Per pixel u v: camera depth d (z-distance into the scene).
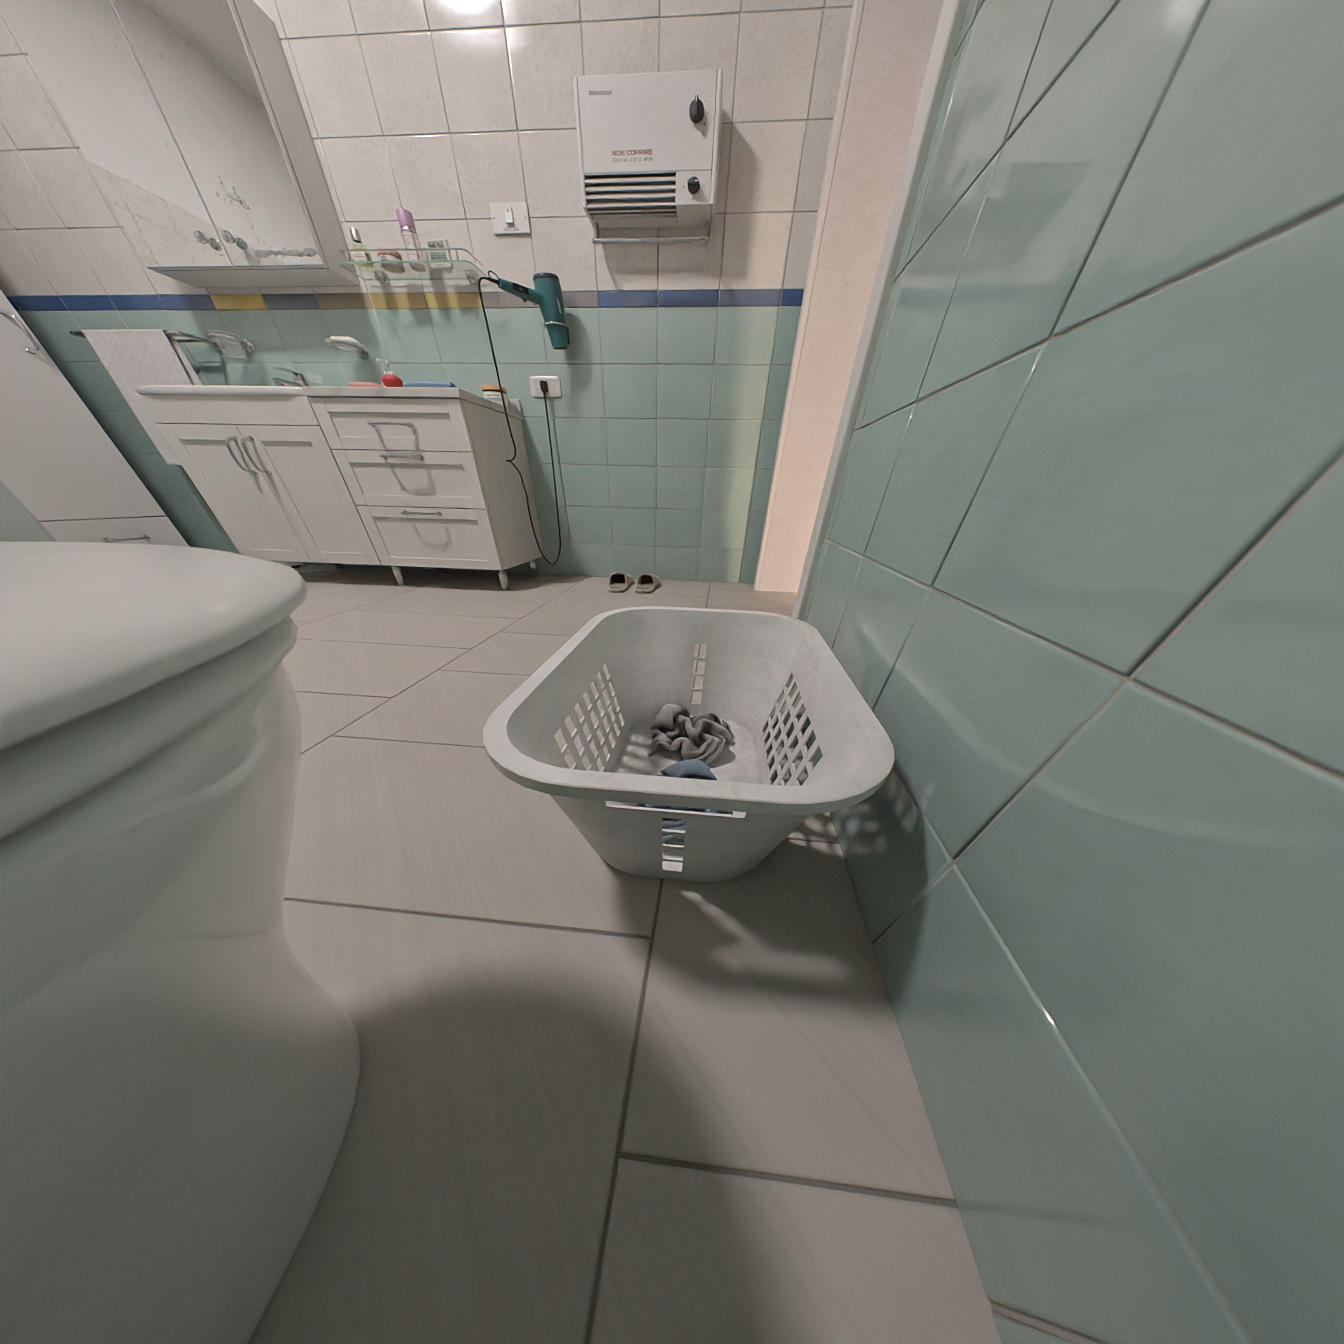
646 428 1.591
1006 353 0.286
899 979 0.338
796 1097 0.293
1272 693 0.134
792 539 1.661
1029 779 0.229
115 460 1.646
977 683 0.280
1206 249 0.168
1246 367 0.150
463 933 0.394
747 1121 0.281
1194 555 0.161
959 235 0.369
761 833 0.340
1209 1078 0.140
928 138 0.453
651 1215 0.244
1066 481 0.224
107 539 1.640
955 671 0.306
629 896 0.435
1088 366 0.218
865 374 0.586
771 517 1.617
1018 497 0.260
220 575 0.147
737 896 0.437
